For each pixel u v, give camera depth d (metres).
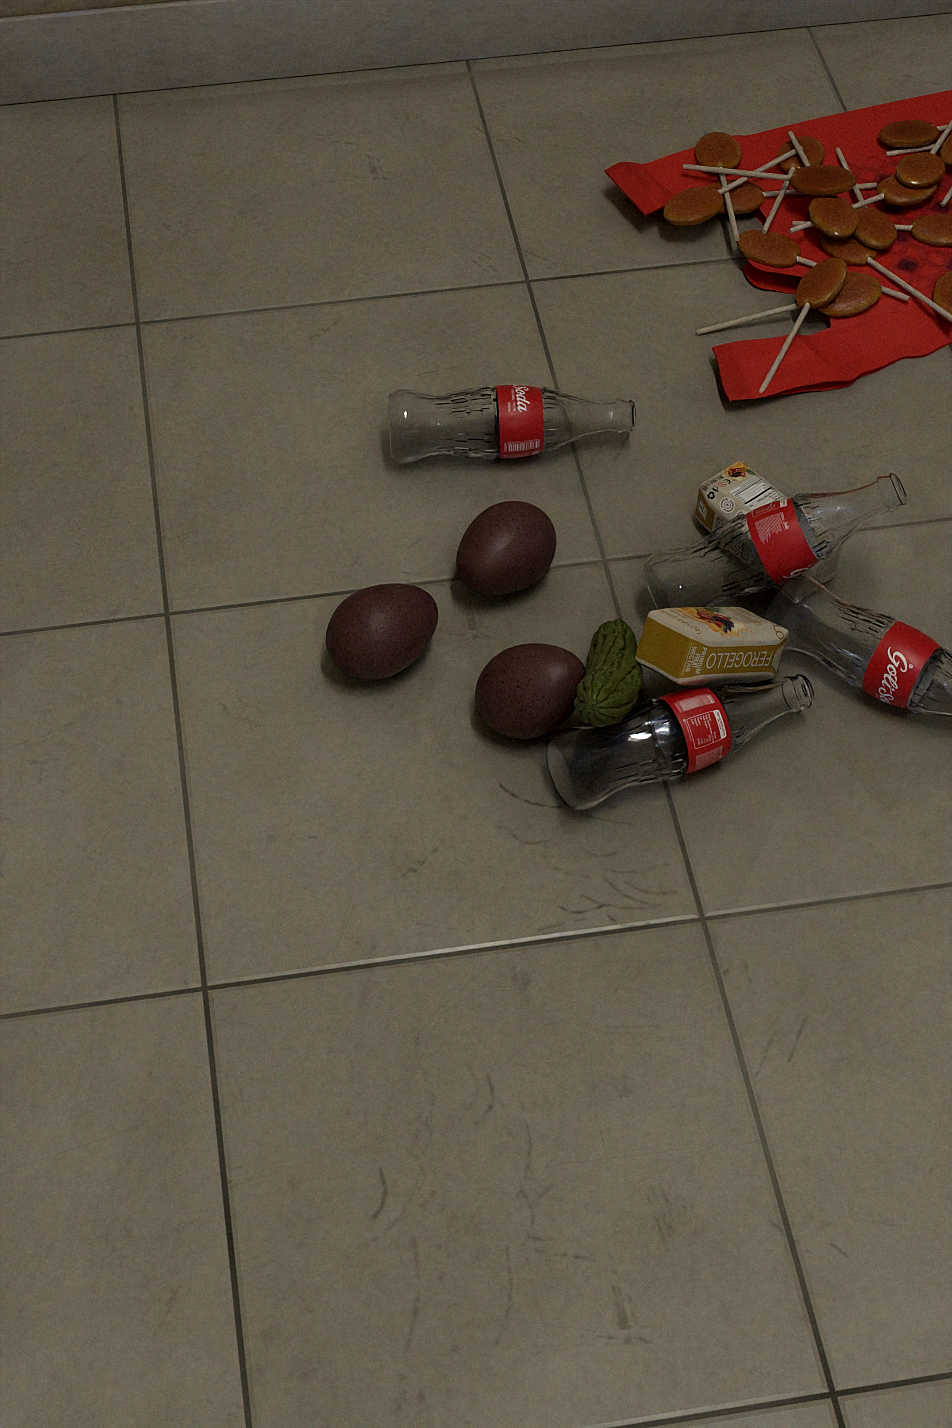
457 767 1.415
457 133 1.837
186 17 1.826
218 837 1.380
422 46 1.884
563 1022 1.295
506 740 1.429
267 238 1.751
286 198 1.783
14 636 1.486
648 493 1.571
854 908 1.346
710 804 1.396
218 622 1.493
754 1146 1.244
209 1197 1.224
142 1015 1.298
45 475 1.582
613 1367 1.162
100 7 1.813
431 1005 1.303
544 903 1.348
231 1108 1.259
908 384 1.643
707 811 1.393
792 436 1.608
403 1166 1.236
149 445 1.602
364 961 1.322
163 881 1.359
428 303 1.701
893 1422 1.143
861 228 1.705
